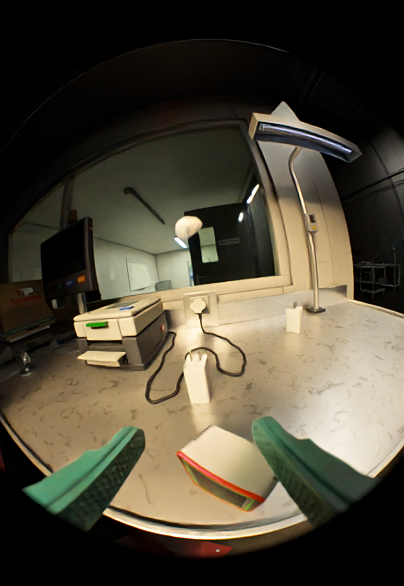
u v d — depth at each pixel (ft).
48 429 0.368
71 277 1.524
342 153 0.791
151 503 0.171
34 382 0.737
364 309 1.240
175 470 0.325
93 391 0.793
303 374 0.719
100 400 0.714
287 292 1.952
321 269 1.848
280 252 1.946
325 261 1.823
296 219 1.786
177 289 2.149
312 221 1.400
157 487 0.244
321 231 1.762
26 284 1.342
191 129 1.775
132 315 1.030
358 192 10.316
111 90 0.781
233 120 1.611
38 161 1.604
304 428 0.387
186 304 1.862
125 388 0.853
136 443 0.183
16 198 2.135
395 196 4.420
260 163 1.750
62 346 1.597
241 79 0.857
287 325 1.320
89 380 0.917
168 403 0.715
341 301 1.715
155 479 0.279
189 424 0.562
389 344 0.522
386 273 9.455
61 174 1.942
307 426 0.389
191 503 0.183
